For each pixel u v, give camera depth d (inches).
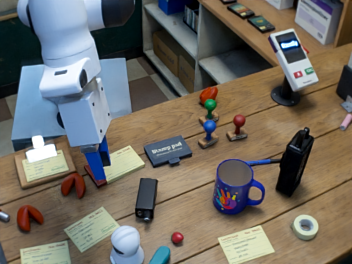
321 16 69.59
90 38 28.22
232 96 52.30
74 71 26.88
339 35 64.95
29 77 63.83
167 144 45.98
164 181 43.31
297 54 48.51
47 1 25.68
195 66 93.29
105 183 42.67
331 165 44.95
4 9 96.74
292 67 47.89
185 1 103.98
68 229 39.20
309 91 53.28
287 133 48.15
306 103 51.72
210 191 42.51
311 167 44.74
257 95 52.52
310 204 41.50
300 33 73.54
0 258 36.81
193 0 104.85
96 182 42.46
